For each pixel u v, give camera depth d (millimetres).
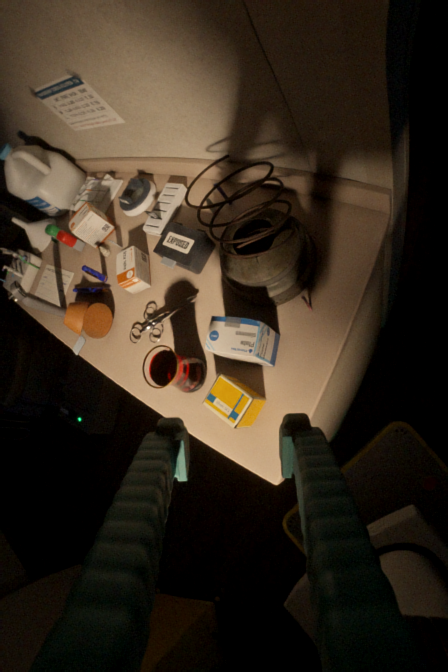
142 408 1589
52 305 660
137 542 122
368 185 427
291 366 465
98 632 70
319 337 458
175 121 479
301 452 224
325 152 411
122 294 637
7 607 1069
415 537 491
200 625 981
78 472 1676
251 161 521
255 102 366
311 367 452
